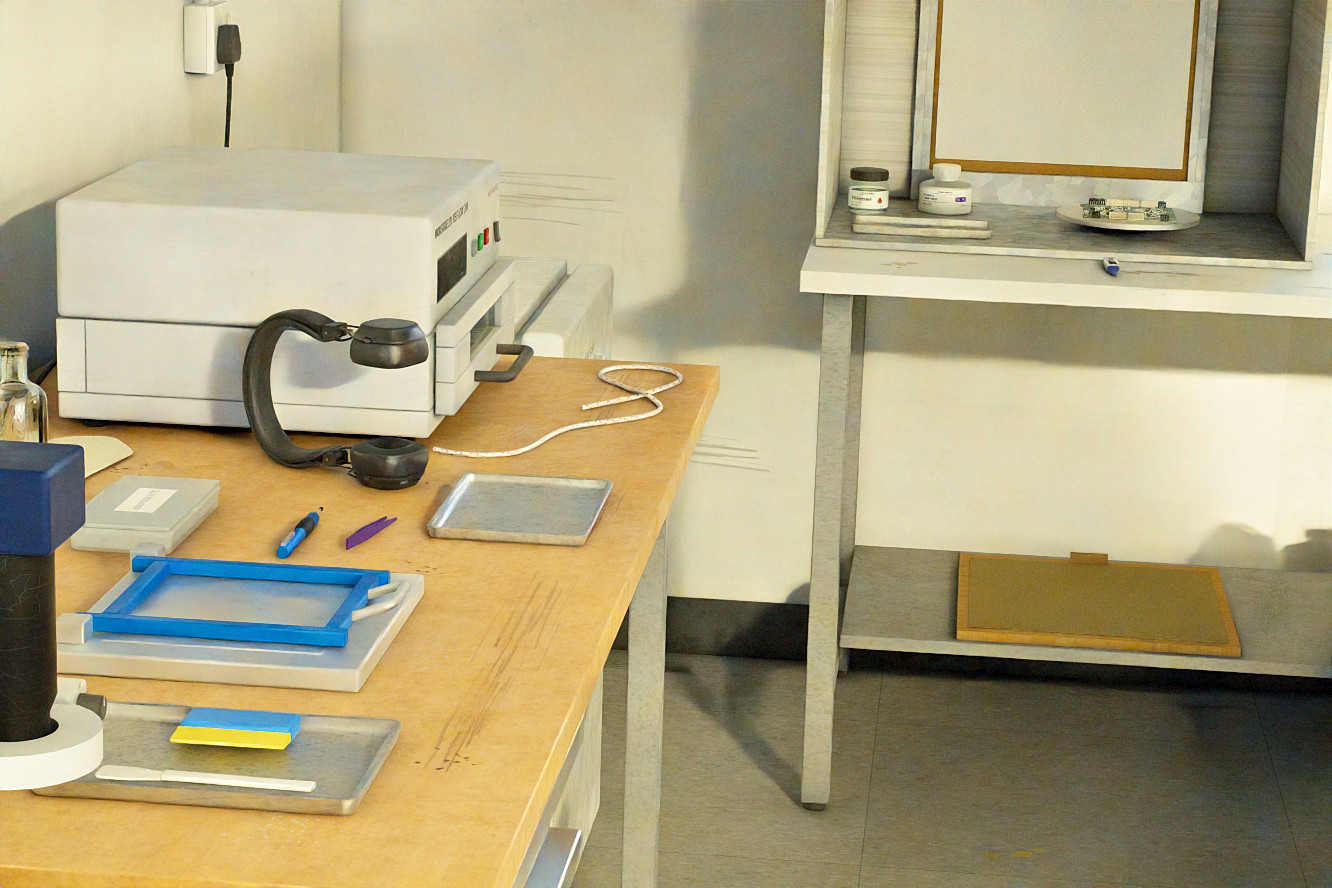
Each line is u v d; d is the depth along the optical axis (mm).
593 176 4693
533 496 2707
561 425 3003
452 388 2882
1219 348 4647
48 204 3228
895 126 4490
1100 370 4677
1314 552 4709
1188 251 4107
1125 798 4259
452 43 4667
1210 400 4669
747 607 4833
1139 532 4733
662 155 4672
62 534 1478
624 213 4701
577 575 2467
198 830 1871
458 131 4699
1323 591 4565
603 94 4659
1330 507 4689
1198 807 4232
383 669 2203
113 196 2890
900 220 4244
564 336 3402
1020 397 4702
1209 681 4776
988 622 4294
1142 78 4419
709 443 4777
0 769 1476
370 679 2179
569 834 2257
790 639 4838
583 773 3815
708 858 3979
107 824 1876
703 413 3125
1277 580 4618
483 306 3030
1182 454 4695
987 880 3933
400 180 3052
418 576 2384
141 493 2584
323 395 2877
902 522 4773
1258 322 4631
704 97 4643
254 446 2874
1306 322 4622
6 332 3110
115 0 3438
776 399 4747
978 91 4451
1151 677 4785
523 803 1936
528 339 3384
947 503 4757
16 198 3118
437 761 2010
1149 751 4463
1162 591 4482
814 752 4145
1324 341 4626
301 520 2570
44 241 3221
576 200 4705
